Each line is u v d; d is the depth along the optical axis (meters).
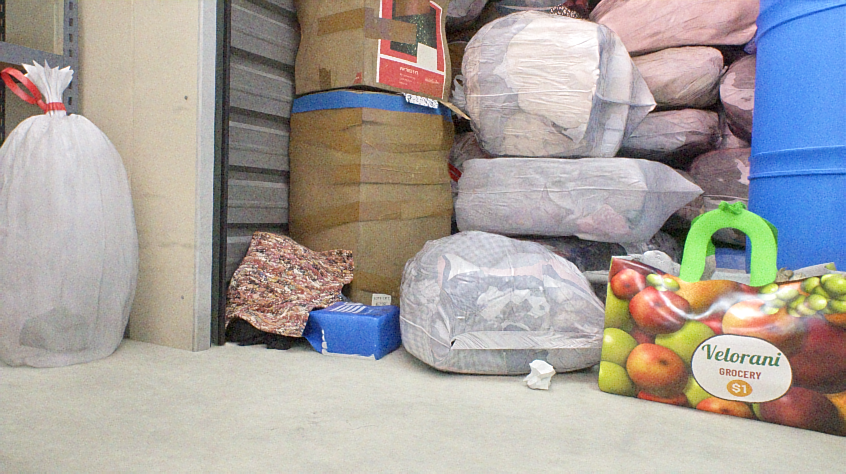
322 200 1.739
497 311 1.272
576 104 1.659
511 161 1.737
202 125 1.416
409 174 1.778
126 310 1.397
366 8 1.646
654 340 1.137
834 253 1.307
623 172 1.599
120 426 0.951
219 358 1.382
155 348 1.457
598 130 1.781
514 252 1.352
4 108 1.728
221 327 1.494
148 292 1.504
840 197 1.298
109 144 1.356
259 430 0.952
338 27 1.688
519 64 1.732
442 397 1.149
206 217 1.439
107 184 1.312
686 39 2.079
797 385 1.031
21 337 1.238
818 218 1.332
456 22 2.424
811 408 1.028
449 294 1.264
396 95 1.750
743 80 2.006
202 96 1.412
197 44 1.408
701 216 1.271
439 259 1.341
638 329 1.156
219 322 1.497
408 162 1.778
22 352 1.251
